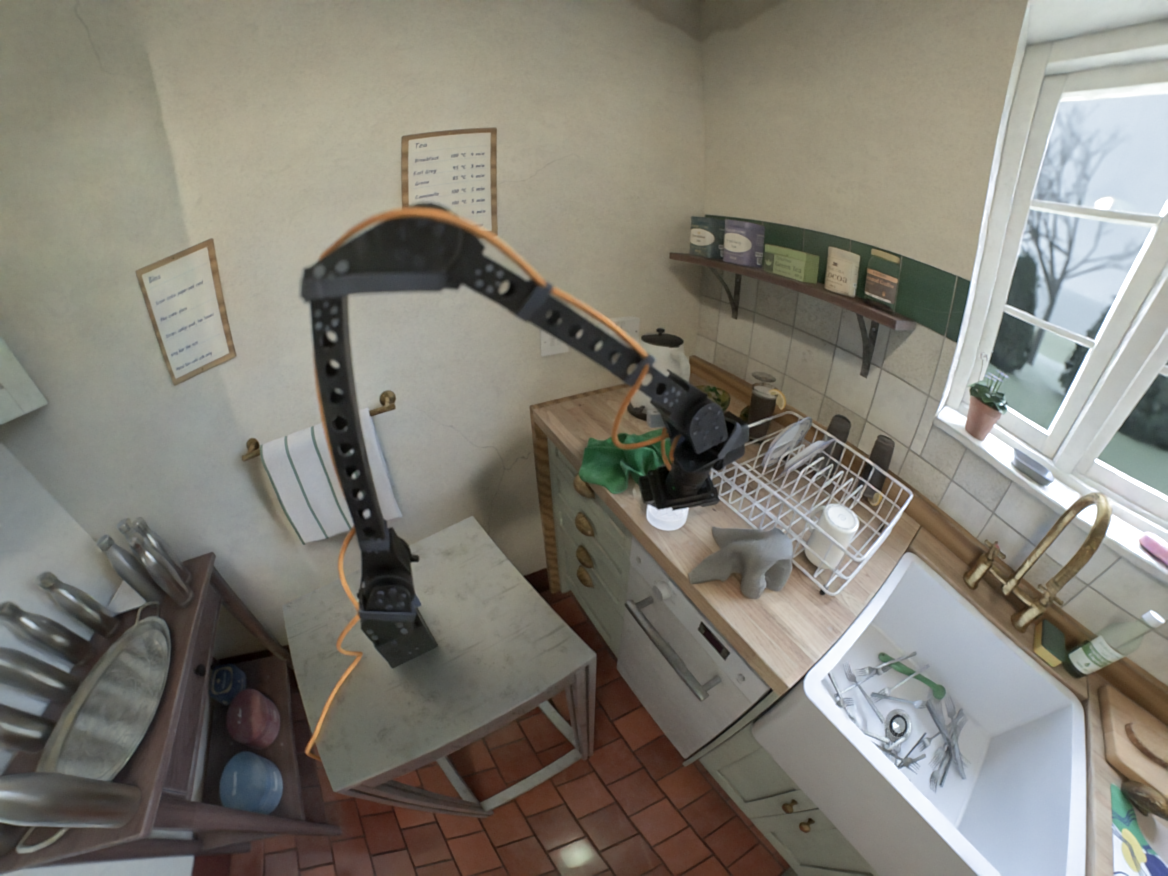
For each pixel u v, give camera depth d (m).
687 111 0.812
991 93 0.204
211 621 0.603
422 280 0.252
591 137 0.773
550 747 1.044
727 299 1.136
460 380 1.000
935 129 0.323
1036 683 0.275
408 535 1.157
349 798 0.711
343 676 0.415
